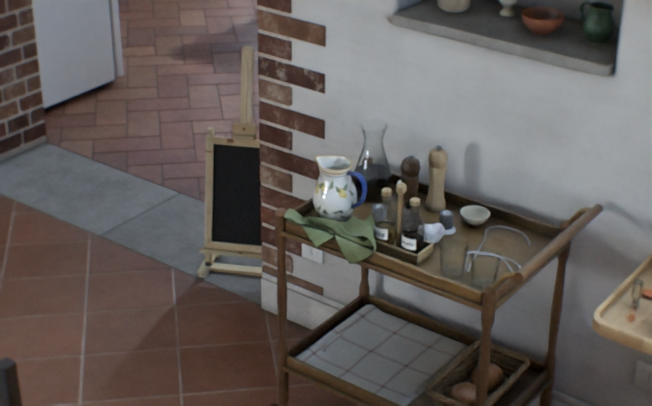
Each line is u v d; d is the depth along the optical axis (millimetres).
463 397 3129
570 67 2938
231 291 4093
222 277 4174
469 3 3225
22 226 4486
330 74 3448
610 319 2589
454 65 3174
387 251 3010
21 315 3941
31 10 4875
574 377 3328
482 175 3256
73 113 5438
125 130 5278
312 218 3131
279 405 3405
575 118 3012
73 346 3786
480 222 3138
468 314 3476
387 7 3235
